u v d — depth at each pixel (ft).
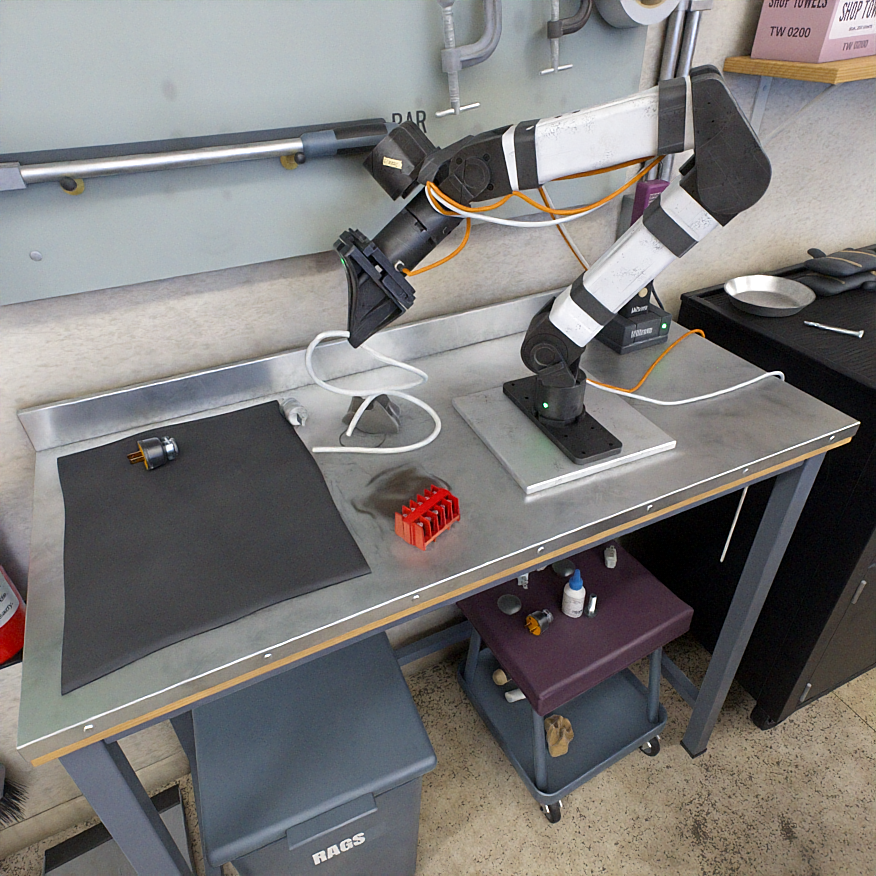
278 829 2.789
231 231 2.635
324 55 2.453
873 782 4.349
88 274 2.493
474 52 2.563
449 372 3.267
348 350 3.189
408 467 2.641
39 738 1.741
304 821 2.823
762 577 3.414
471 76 2.732
